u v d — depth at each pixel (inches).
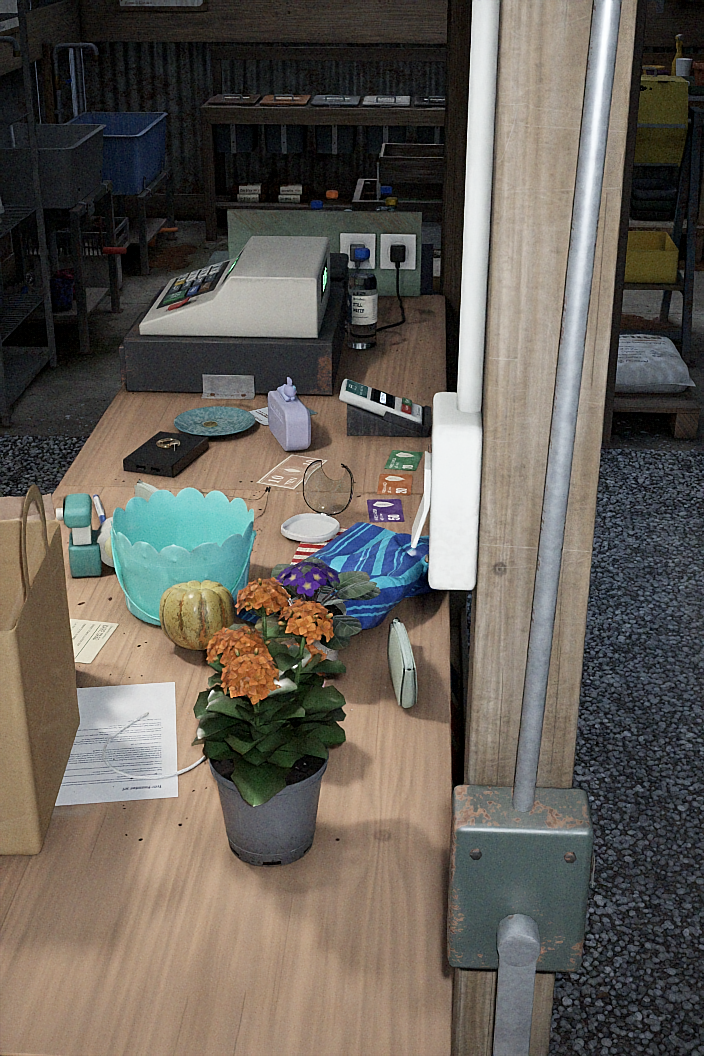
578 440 31.59
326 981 48.15
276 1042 45.56
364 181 239.78
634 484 180.26
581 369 29.75
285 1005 47.09
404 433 95.93
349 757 60.65
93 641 69.81
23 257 250.21
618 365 198.21
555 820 34.26
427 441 95.31
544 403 31.26
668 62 298.41
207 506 75.45
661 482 181.40
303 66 308.16
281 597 50.61
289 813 52.50
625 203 178.79
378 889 52.63
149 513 75.07
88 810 57.07
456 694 81.74
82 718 63.37
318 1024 46.30
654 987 97.71
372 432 96.03
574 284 28.82
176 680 66.50
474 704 34.80
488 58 29.16
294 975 48.41
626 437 195.79
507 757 35.40
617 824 114.70
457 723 78.99
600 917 104.54
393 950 49.58
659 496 176.93
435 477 32.30
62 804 57.40
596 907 105.52
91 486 88.06
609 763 122.88
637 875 108.97
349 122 290.65
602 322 30.37
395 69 307.20
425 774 59.50
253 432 96.79
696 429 194.70
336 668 51.16
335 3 298.13
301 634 49.61
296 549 79.71
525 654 34.07
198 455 92.51
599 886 107.82
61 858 54.22
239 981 48.13
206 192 298.76
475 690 34.62
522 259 29.88
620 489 178.94
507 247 29.78
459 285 129.46
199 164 318.59
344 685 66.14
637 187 298.15
